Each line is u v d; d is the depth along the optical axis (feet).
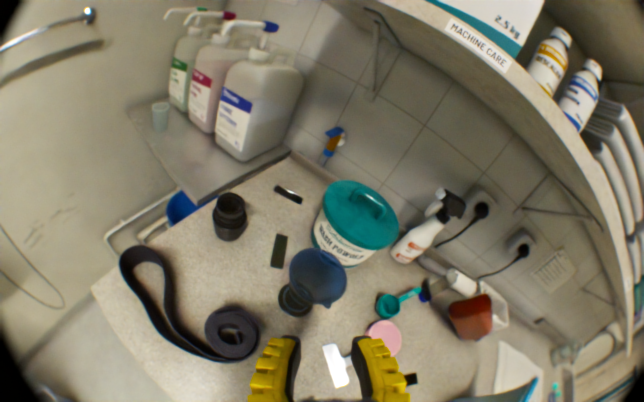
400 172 1.790
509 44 0.609
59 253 0.966
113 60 0.996
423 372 0.928
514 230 1.466
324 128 1.929
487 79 0.627
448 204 1.255
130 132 1.676
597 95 0.351
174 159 1.362
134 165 1.958
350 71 1.592
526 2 0.432
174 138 1.513
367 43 1.425
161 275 0.792
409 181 1.787
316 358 0.848
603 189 0.339
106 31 0.727
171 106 1.810
